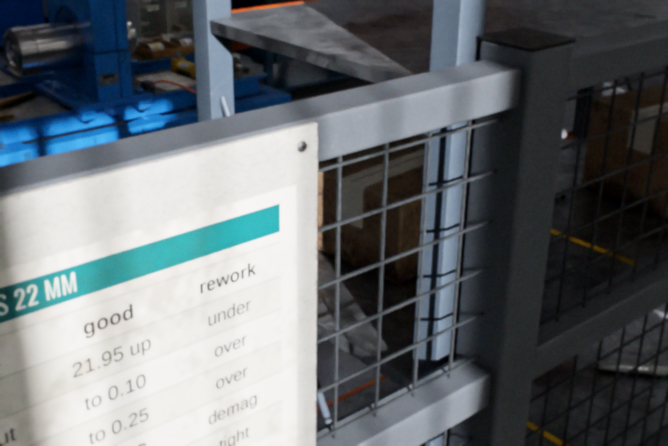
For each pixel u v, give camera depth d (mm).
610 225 1359
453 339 868
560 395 1554
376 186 1165
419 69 882
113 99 2843
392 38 1010
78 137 2753
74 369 555
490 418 915
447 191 851
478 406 897
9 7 7566
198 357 620
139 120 3025
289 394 695
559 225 1356
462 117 737
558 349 969
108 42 2770
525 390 934
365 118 663
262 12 1138
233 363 644
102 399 577
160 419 615
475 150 838
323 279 1182
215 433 655
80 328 549
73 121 2834
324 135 641
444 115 721
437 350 922
